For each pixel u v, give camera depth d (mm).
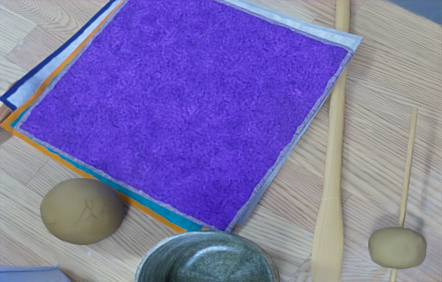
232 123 453
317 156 450
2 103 479
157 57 477
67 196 393
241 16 487
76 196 394
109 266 426
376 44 482
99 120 459
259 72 467
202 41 480
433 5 1374
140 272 338
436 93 464
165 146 449
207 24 486
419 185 438
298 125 451
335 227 423
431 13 1367
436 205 432
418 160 445
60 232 391
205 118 456
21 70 490
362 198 437
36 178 454
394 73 472
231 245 405
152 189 438
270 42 476
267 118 453
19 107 459
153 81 469
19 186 452
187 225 433
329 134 448
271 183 444
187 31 484
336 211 427
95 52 482
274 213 436
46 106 463
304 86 461
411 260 386
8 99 454
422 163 444
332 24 490
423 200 434
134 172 443
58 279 408
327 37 477
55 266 423
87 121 460
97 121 459
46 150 460
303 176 445
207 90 464
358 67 475
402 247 387
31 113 460
